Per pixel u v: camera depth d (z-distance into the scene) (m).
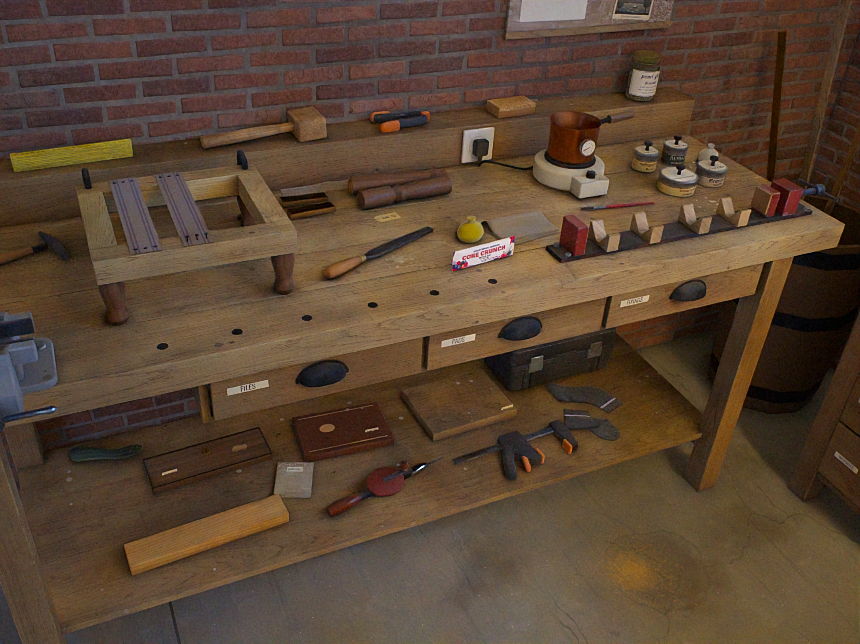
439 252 1.699
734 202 1.975
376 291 1.563
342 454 2.146
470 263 1.646
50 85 1.689
